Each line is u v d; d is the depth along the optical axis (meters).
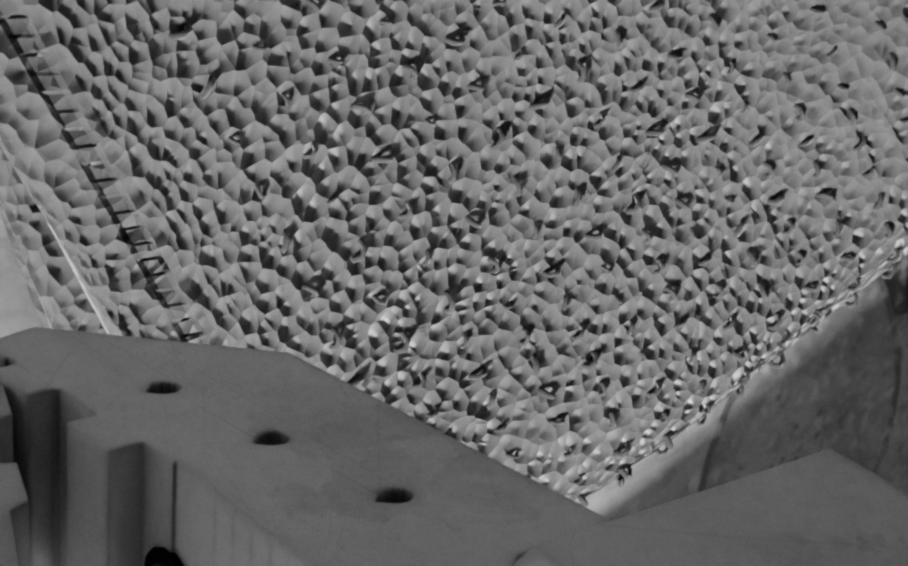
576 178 0.247
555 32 0.237
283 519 0.103
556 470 0.263
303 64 0.218
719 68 0.253
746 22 0.252
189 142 0.212
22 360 0.124
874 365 0.326
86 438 0.113
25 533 0.106
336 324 0.232
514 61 0.235
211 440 0.113
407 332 0.240
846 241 0.272
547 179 0.244
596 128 0.246
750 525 0.083
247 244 0.221
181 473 0.110
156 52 0.206
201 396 0.119
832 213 0.269
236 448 0.112
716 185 0.260
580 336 0.254
